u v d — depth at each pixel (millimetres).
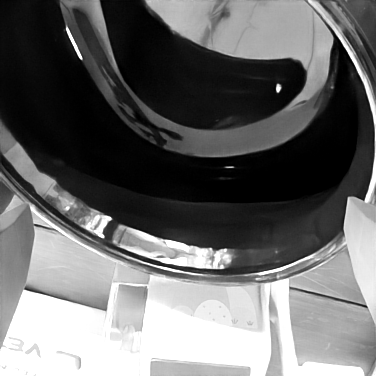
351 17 170
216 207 290
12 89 262
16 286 157
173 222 278
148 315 301
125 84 303
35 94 277
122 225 271
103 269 422
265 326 302
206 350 294
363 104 193
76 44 289
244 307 308
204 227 274
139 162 308
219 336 296
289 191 278
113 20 283
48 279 448
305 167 281
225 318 303
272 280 245
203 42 278
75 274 435
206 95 297
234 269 255
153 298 309
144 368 304
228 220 278
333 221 225
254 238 255
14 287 156
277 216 266
